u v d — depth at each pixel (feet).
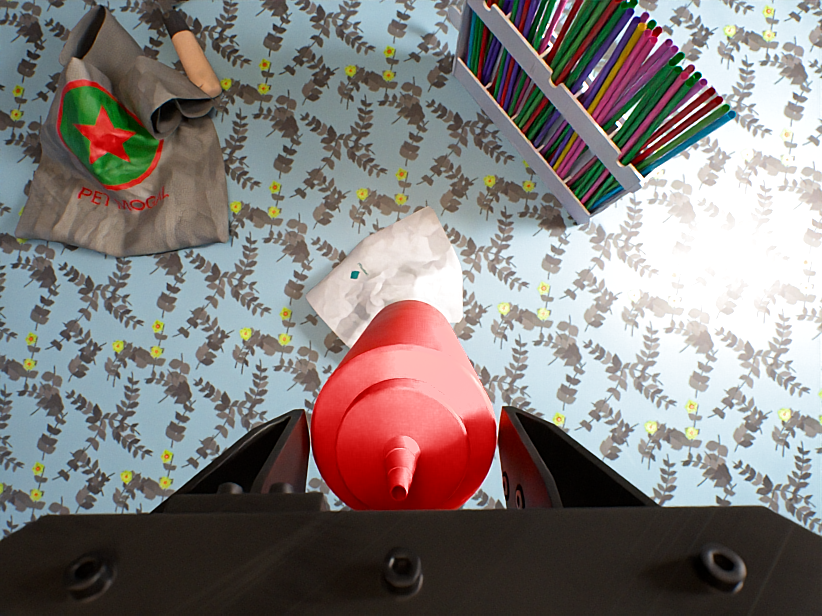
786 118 1.917
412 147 1.939
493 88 1.824
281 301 1.914
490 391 1.878
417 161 1.936
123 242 1.902
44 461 1.896
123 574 0.187
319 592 0.180
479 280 1.904
